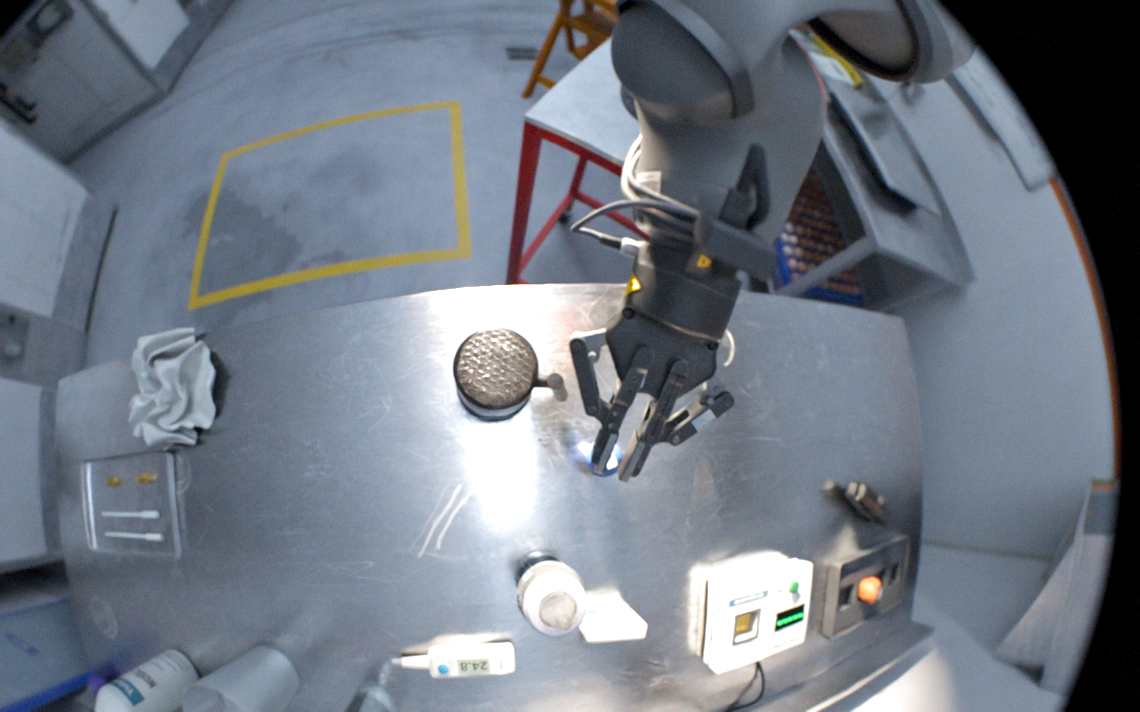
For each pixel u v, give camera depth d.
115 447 0.502
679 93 0.133
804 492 0.501
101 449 0.502
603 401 0.295
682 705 0.487
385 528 0.499
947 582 0.632
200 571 0.495
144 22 0.827
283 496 0.500
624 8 0.129
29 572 1.287
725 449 0.503
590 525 0.499
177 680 0.433
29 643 0.497
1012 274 0.370
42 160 0.718
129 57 0.943
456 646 0.482
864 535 0.497
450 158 1.455
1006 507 0.532
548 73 1.485
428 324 0.510
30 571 1.310
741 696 0.487
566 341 0.509
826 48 0.670
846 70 0.654
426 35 1.503
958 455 0.813
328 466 0.502
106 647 0.486
